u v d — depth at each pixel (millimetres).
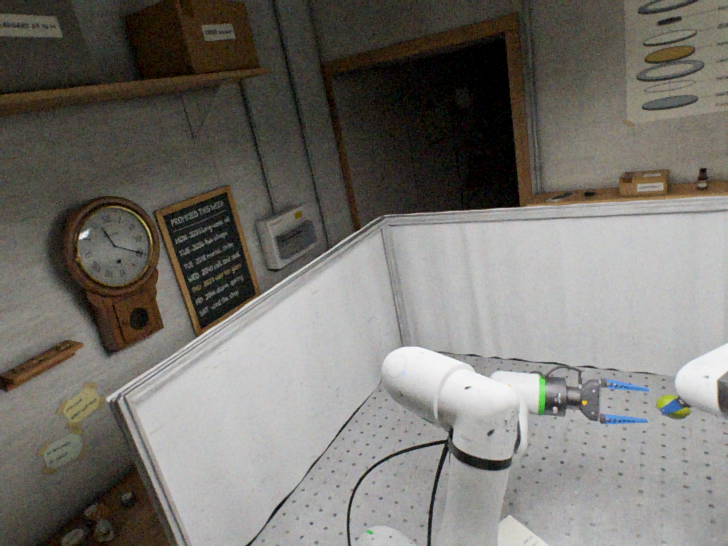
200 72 1674
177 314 1954
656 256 1621
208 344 1248
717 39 1861
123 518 1572
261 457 1477
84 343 1645
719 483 1305
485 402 822
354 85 2924
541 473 1453
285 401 1567
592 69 2099
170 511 1156
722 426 1483
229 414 1357
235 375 1374
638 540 1203
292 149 2532
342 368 1843
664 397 1214
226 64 1779
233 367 1366
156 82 1518
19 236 1476
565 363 1929
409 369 944
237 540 1399
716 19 1841
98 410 1689
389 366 980
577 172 2285
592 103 2148
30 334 1505
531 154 2355
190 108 1993
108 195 1707
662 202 1527
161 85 1538
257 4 2304
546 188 2381
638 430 1535
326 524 1435
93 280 1560
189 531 1247
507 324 1992
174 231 1927
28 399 1503
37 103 1312
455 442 860
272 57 2396
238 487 1384
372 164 3114
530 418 1683
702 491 1293
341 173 2912
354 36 2568
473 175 4580
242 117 2234
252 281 2286
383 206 3241
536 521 1307
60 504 1587
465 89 4218
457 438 855
